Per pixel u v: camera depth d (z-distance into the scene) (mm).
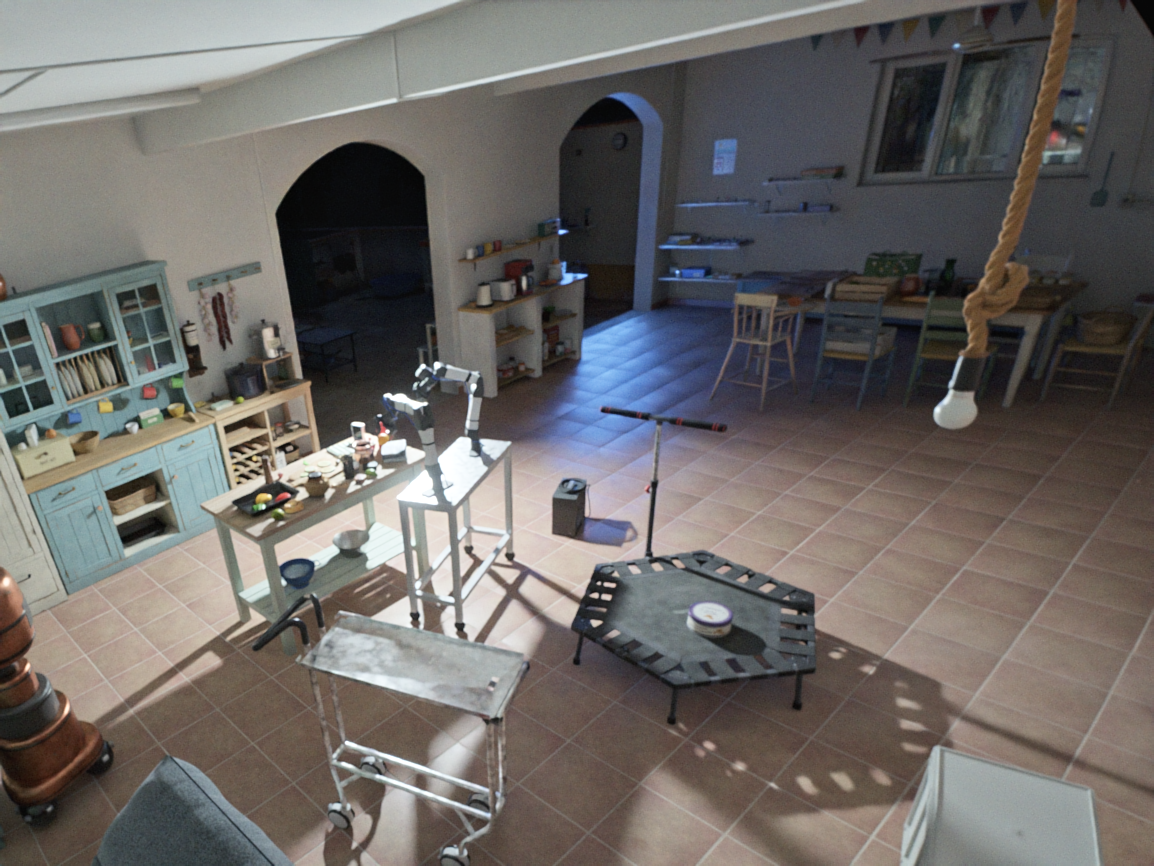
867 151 7207
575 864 2775
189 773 1754
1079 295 6376
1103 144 5866
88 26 1770
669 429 6048
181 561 5398
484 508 5364
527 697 3600
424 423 3745
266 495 4072
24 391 4739
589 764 3179
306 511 3880
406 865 2891
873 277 5959
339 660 2668
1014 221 1157
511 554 4667
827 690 3322
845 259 7662
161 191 5111
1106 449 4715
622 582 3875
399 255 12965
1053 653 3295
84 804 3447
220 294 5591
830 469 5057
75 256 4914
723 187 8308
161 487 5551
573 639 3925
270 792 3334
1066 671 3194
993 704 3104
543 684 3661
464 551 4887
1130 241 5980
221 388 5924
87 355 5164
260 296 5857
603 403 6772
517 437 6401
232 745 3639
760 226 8173
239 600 4476
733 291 8699
